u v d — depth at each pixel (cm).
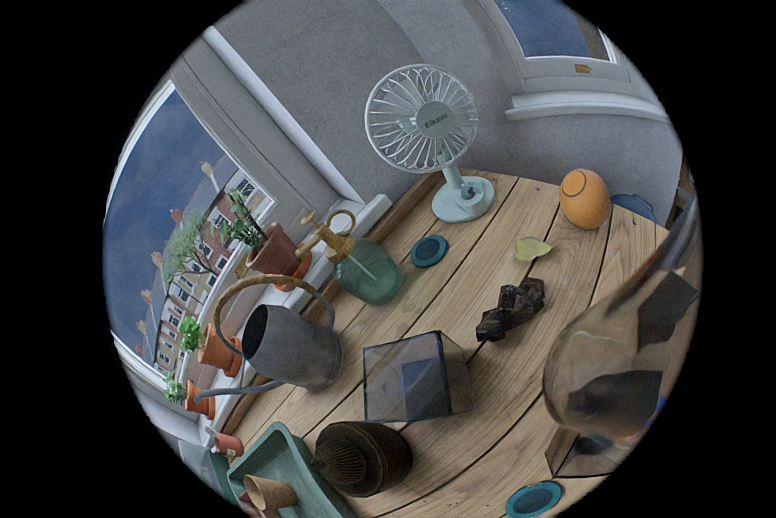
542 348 17.2
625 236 16.2
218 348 29.2
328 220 24.2
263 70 17.9
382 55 28.2
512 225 28.0
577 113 28.8
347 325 32.9
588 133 33.2
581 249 20.1
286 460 19.5
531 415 13.5
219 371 37.3
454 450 14.8
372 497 12.8
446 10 19.8
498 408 15.9
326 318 36.3
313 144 30.5
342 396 25.1
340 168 34.4
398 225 41.3
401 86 18.6
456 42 27.3
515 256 24.5
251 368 31.3
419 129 22.3
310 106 26.4
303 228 46.2
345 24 20.2
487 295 24.4
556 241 22.8
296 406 27.1
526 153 47.3
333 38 21.2
